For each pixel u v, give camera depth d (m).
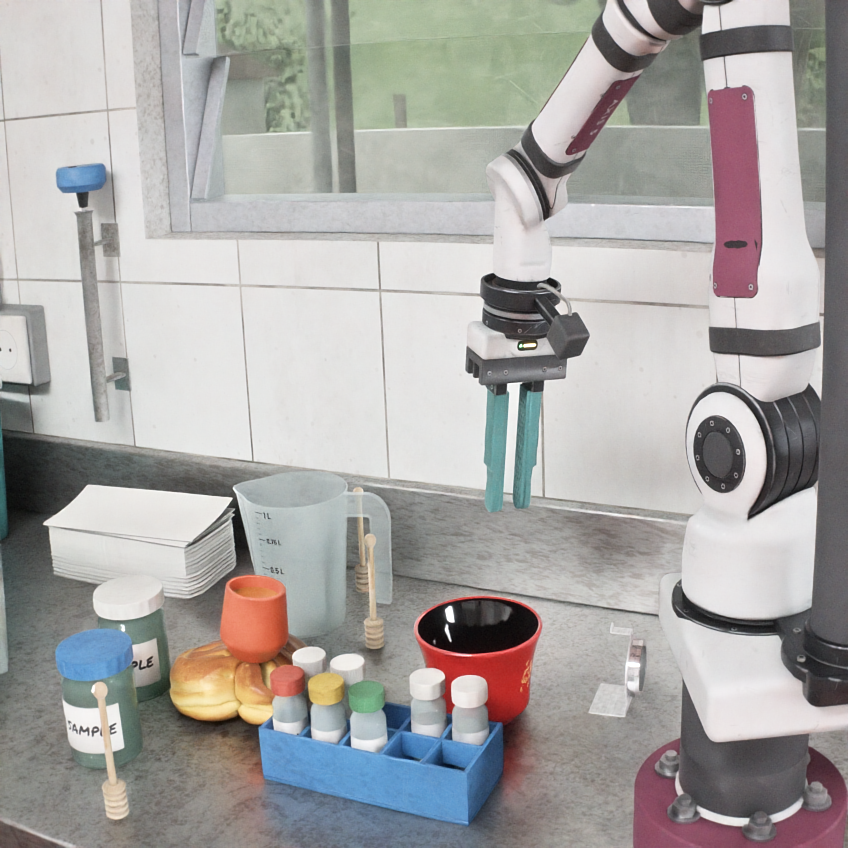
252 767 1.048
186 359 1.528
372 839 0.941
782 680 0.742
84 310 1.512
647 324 1.244
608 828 0.937
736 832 0.835
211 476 1.530
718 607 0.814
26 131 1.568
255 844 0.939
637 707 1.114
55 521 1.455
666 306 1.230
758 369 0.778
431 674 1.008
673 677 1.164
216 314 1.490
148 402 1.574
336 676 1.009
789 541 0.790
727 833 0.835
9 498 1.719
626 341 1.259
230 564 1.467
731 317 0.787
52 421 1.665
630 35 0.828
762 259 0.763
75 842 0.941
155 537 1.396
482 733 0.987
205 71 1.544
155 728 1.116
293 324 1.442
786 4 0.749
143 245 1.519
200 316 1.502
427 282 1.348
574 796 0.984
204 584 1.412
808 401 0.804
